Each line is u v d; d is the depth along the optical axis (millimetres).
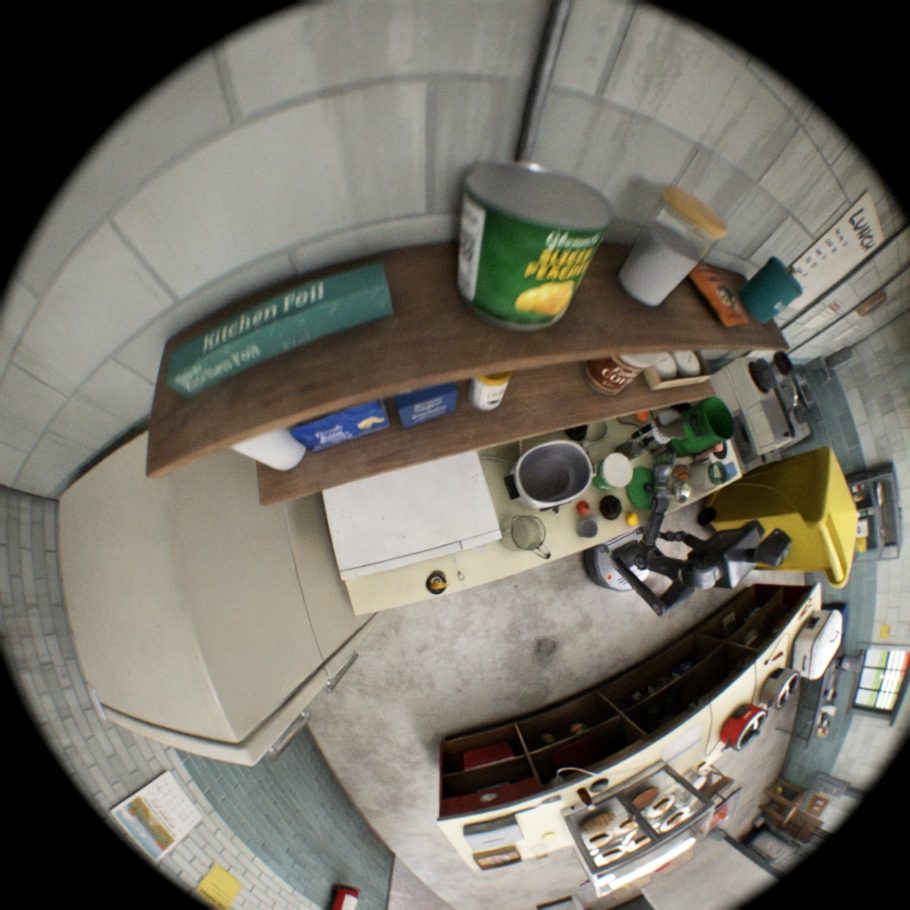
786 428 861
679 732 979
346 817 1182
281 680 490
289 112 98
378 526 823
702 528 2203
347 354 301
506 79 118
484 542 844
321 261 322
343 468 591
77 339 136
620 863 378
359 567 795
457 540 836
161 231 135
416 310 321
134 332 229
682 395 721
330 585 975
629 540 1859
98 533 298
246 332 244
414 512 841
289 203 213
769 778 1447
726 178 209
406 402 528
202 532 417
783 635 1134
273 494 563
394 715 1681
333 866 630
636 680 1764
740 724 867
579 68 91
